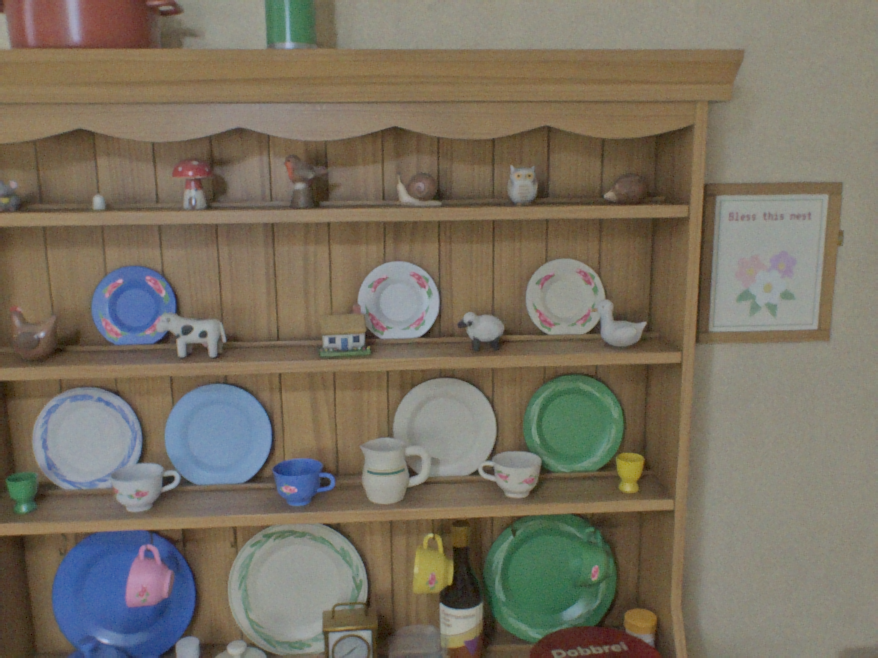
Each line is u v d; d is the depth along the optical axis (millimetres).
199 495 1427
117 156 1380
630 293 1489
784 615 1682
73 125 1203
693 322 1327
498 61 1188
